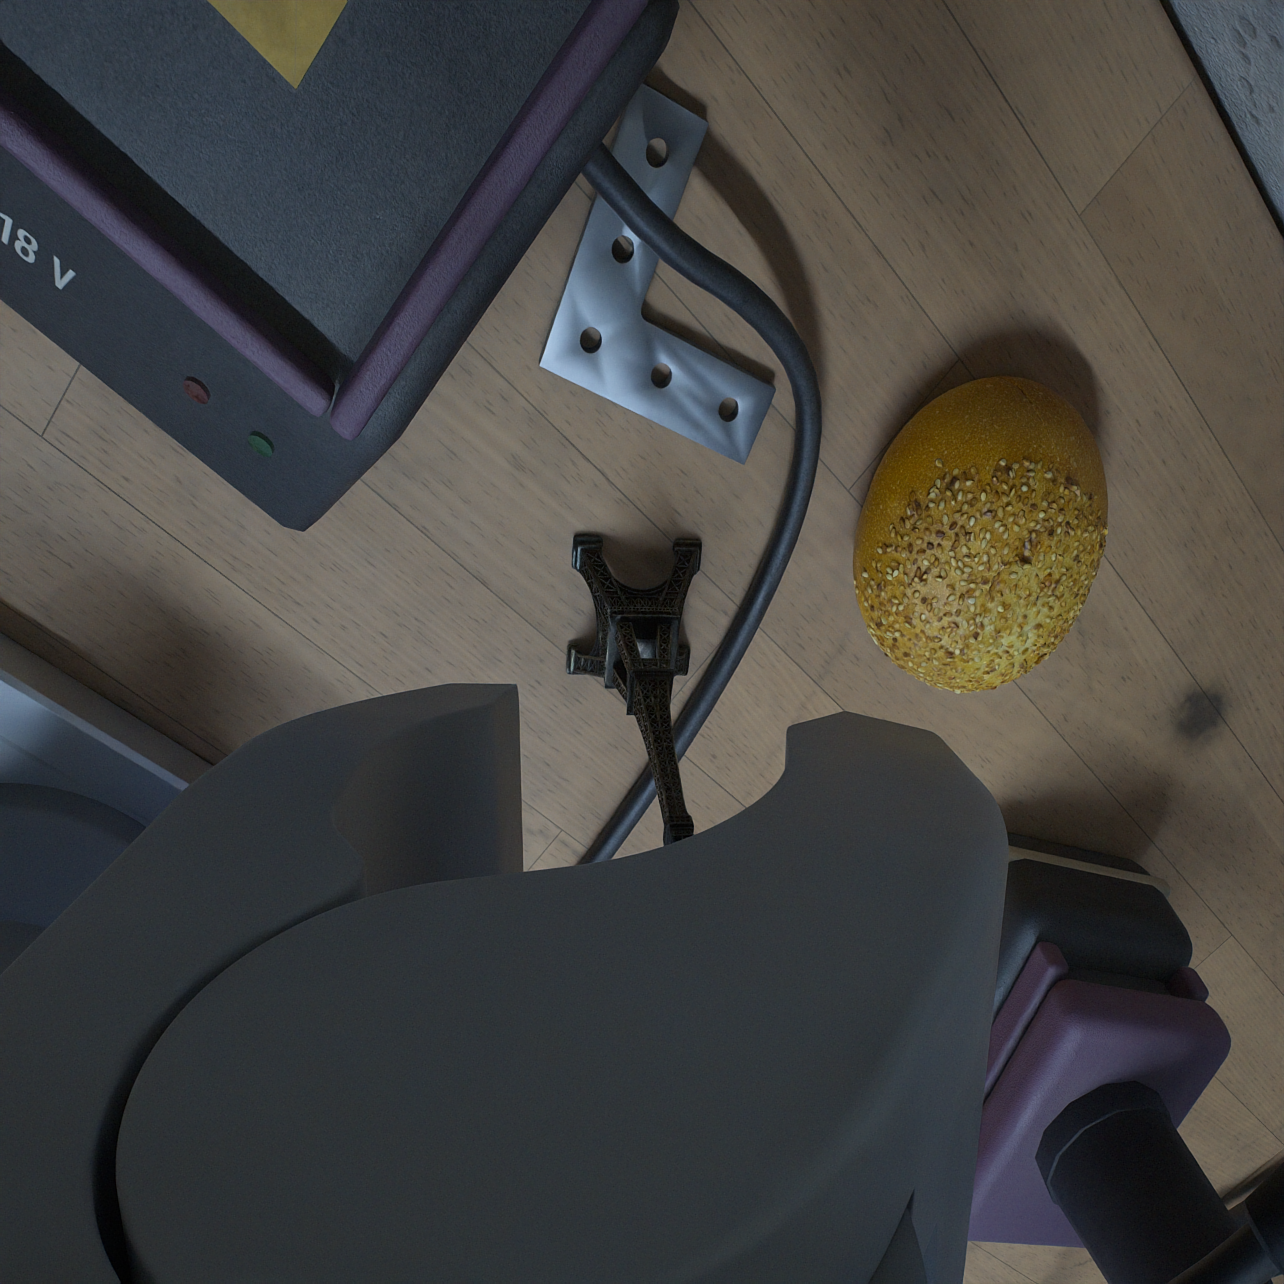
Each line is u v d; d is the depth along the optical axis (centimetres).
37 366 23.6
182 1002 7.2
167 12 15.9
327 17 16.2
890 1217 6.8
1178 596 31.6
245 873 8.6
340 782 10.3
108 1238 6.0
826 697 31.3
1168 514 30.2
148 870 8.6
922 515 25.8
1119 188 25.6
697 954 7.7
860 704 31.6
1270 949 40.1
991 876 9.0
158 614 26.8
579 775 31.2
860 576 27.7
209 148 16.9
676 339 25.2
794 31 22.9
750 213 24.6
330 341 18.6
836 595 29.7
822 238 25.1
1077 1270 48.8
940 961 7.7
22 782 26.8
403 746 12.0
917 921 8.1
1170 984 32.9
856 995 7.2
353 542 26.8
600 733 30.6
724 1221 5.4
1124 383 28.0
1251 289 27.3
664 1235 5.3
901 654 28.0
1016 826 34.9
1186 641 32.4
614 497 27.3
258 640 27.6
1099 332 27.3
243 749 11.1
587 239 23.9
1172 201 25.9
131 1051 6.6
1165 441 29.1
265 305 18.1
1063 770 34.1
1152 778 34.9
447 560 27.4
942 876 8.7
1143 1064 30.3
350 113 17.0
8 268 19.1
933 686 29.0
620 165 21.2
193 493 25.6
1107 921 32.2
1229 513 30.5
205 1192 5.5
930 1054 7.2
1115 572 30.8
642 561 28.3
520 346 25.2
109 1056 6.5
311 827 9.4
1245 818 36.5
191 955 7.5
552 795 31.4
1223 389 28.6
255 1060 6.5
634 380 25.5
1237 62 23.7
